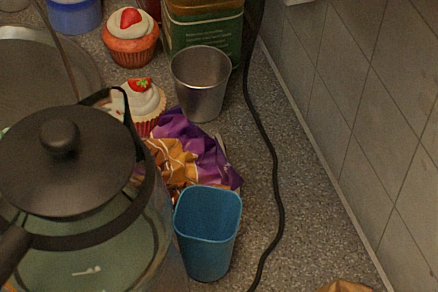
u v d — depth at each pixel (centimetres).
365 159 73.3
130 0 103.1
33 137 46.2
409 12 58.1
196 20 84.7
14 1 98.9
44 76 92.4
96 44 97.0
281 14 87.8
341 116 76.8
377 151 70.0
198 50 86.8
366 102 69.9
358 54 69.2
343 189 81.1
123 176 45.0
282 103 91.1
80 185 44.0
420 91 59.3
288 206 81.0
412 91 60.6
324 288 68.8
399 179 66.8
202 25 85.6
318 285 74.7
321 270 75.8
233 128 88.2
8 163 45.1
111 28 90.0
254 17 98.7
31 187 43.9
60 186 43.8
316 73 81.0
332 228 79.3
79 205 43.5
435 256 63.3
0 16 100.1
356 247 77.8
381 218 72.8
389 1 60.9
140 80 81.8
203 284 74.4
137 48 90.1
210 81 89.8
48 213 43.1
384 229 72.7
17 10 100.5
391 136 66.3
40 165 44.8
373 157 71.3
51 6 95.2
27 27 96.1
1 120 87.4
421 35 57.1
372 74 67.2
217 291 73.9
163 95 85.8
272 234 78.5
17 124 47.5
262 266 75.4
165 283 55.7
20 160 45.0
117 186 44.5
